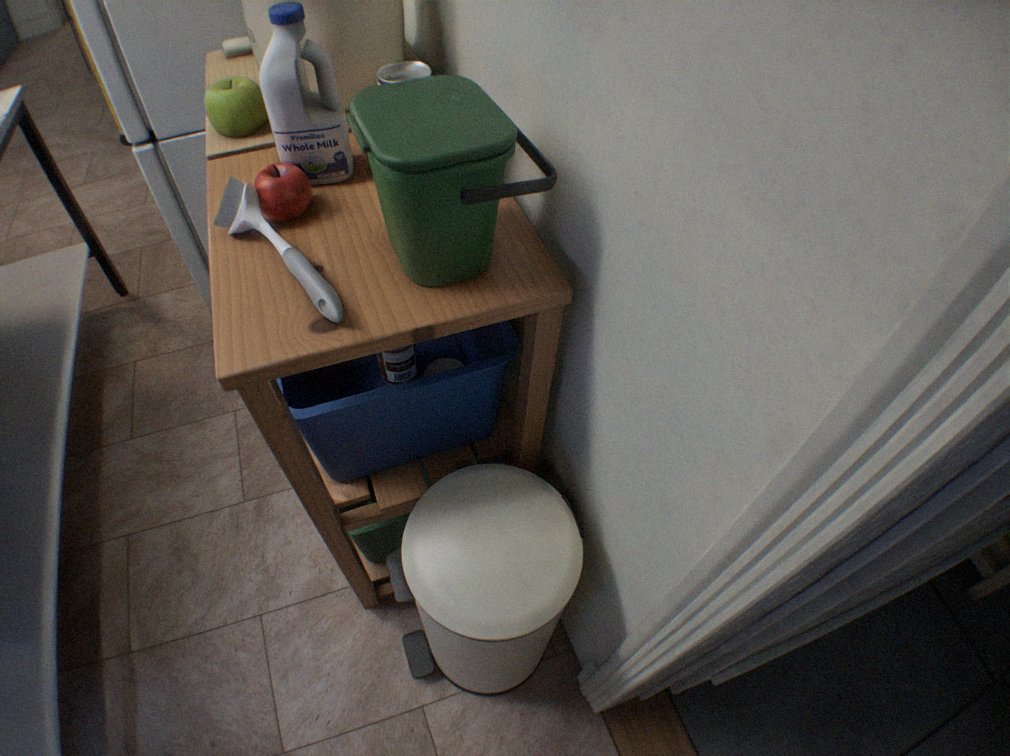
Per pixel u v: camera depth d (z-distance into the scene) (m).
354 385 1.051
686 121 0.410
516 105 0.708
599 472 0.773
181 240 1.381
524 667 0.969
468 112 0.540
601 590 0.901
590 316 0.667
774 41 0.310
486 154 0.504
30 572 1.020
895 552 0.503
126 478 1.410
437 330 0.607
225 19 1.047
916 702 1.101
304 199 0.685
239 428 1.517
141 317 1.770
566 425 0.852
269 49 0.620
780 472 0.384
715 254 0.422
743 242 0.389
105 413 1.534
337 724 1.083
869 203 0.284
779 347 0.383
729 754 1.057
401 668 1.156
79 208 1.564
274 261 0.655
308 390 0.993
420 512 0.802
